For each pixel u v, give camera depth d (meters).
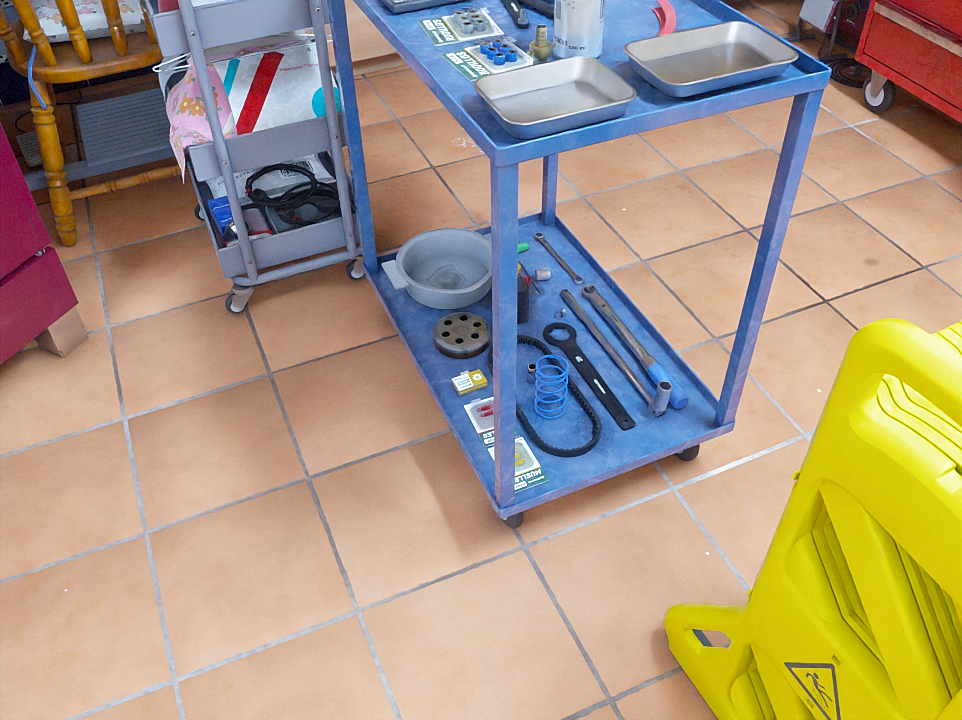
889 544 0.829
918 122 2.534
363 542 1.510
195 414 1.736
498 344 1.130
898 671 0.856
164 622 1.404
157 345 1.886
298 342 1.884
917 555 0.764
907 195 2.256
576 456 1.480
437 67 1.109
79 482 1.615
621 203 2.245
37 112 1.965
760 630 1.066
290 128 1.723
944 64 2.239
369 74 2.807
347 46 1.496
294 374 1.813
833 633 0.938
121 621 1.404
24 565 1.483
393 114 2.612
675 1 1.255
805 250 2.089
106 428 1.712
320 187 2.139
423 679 1.326
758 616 1.059
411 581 1.452
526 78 1.048
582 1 1.053
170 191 2.330
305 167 2.090
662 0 1.222
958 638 0.837
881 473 0.773
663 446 1.492
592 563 1.471
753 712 1.191
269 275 1.908
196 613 1.414
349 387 1.783
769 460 1.624
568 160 2.401
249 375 1.813
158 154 2.368
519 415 1.533
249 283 1.900
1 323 1.685
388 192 2.301
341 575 1.463
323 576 1.462
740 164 2.373
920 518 0.745
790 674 1.033
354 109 1.581
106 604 1.427
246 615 1.410
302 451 1.661
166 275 2.064
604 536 1.510
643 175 2.340
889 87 2.489
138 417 1.732
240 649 1.366
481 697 1.304
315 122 1.737
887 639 0.856
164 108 2.422
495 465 1.328
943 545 0.730
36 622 1.403
